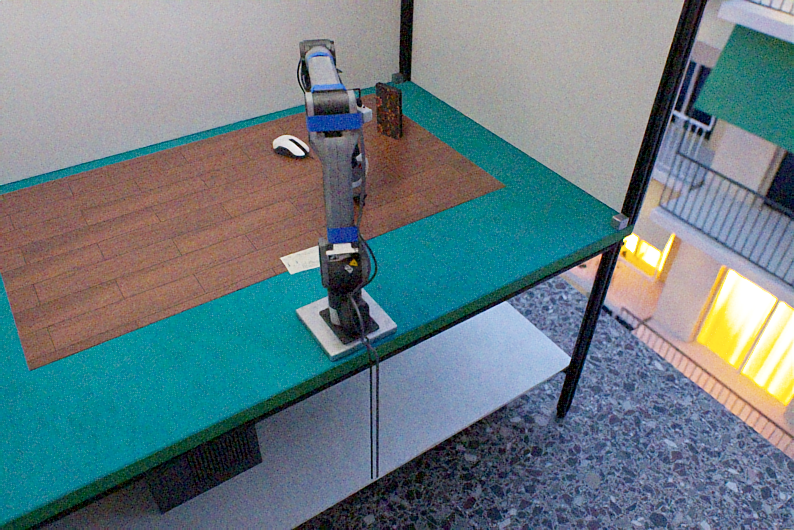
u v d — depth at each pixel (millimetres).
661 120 1334
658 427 1989
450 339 1951
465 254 1424
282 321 1252
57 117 1588
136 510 1506
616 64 1414
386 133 1821
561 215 1547
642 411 2035
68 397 1101
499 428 1975
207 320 1250
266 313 1269
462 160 1733
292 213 1528
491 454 1903
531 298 2433
